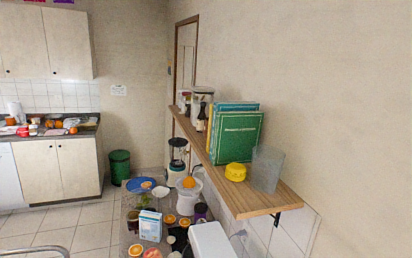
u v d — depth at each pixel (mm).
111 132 3065
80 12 2233
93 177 2586
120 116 3030
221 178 721
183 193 1345
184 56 2057
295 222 679
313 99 600
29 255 1997
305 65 623
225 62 1139
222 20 1155
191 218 1359
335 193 545
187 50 1916
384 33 428
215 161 786
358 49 478
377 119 446
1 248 2040
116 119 3027
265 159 827
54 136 2284
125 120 3070
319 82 579
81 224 2374
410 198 397
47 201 2513
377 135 447
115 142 3131
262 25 814
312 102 604
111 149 3147
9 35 2121
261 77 833
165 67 2996
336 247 548
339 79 523
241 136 784
